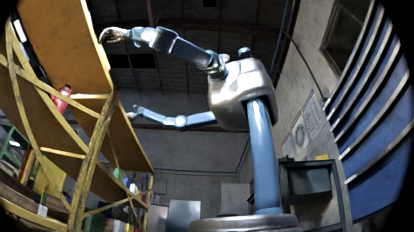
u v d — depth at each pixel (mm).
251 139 946
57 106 699
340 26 2115
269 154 839
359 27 2007
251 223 593
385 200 451
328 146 1785
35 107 534
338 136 896
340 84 910
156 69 9876
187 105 10415
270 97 1043
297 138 2640
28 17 599
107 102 995
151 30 844
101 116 934
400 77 420
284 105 3243
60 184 2680
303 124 2464
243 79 1096
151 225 3222
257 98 1056
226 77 1240
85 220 788
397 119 454
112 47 8909
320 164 1604
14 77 346
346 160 828
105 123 982
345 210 1261
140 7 7056
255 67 1168
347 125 813
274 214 622
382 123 556
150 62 9450
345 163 834
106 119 999
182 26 6843
